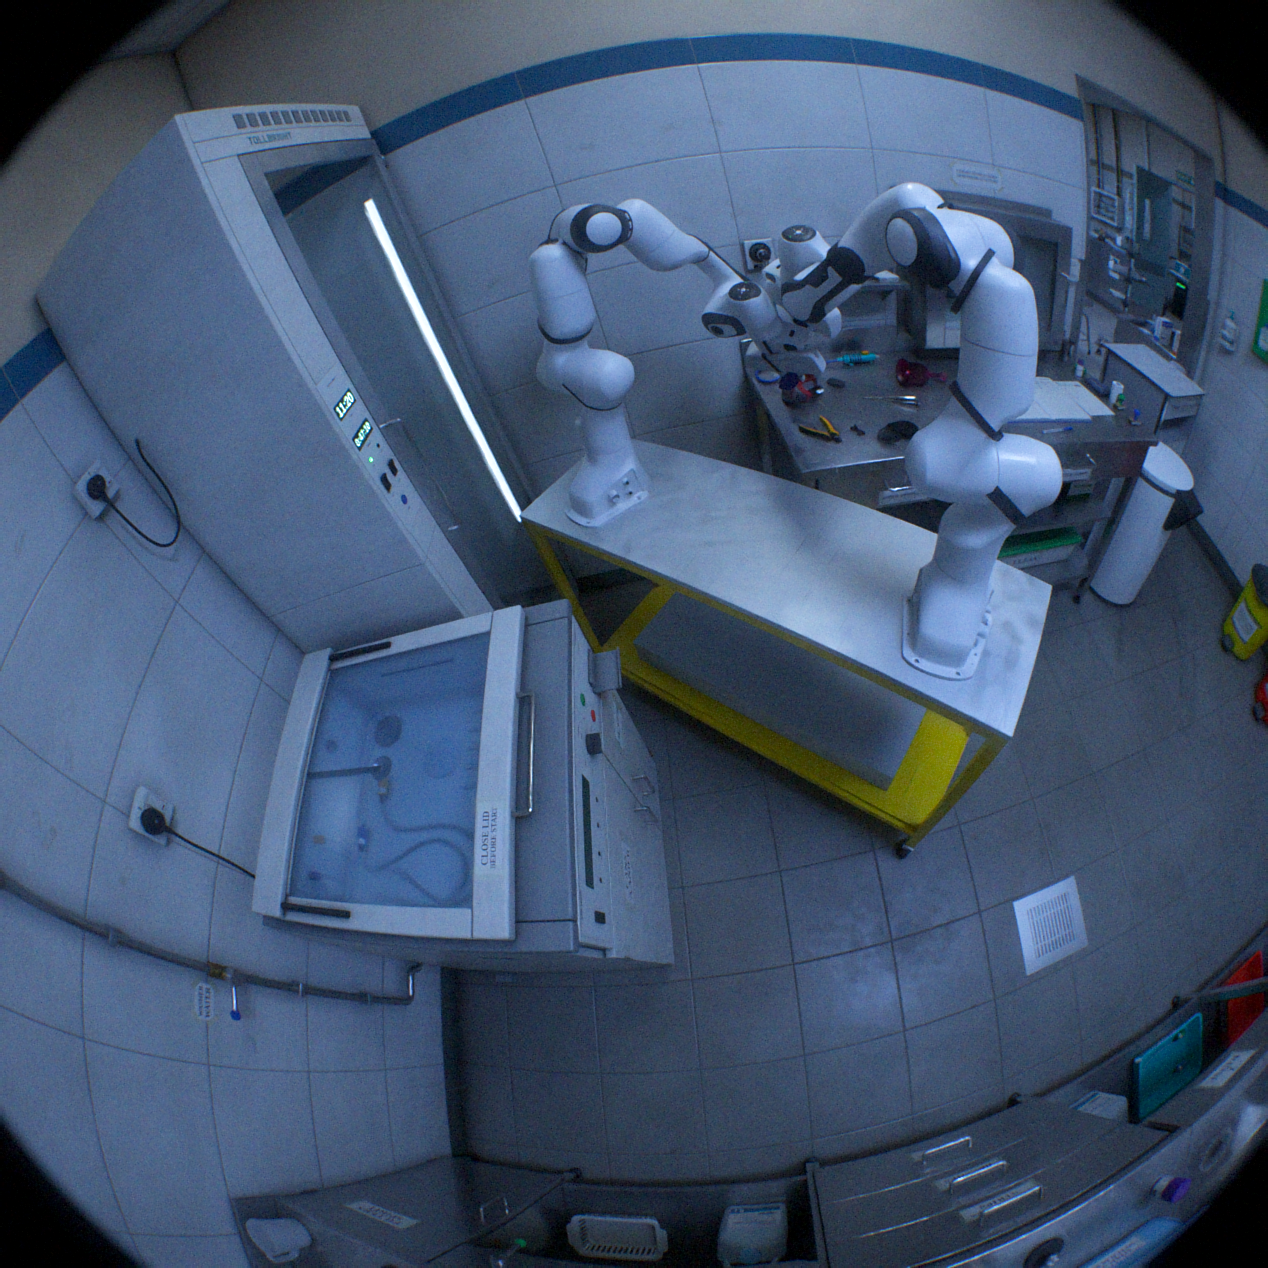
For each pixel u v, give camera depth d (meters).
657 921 1.240
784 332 1.021
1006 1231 0.222
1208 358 1.072
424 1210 0.560
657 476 1.290
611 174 0.987
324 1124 0.661
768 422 1.687
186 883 0.653
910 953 1.217
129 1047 0.335
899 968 1.200
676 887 1.525
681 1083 1.147
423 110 0.731
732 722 1.569
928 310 1.177
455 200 0.989
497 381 1.491
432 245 1.089
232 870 0.786
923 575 0.838
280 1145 0.508
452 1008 1.372
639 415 1.646
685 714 1.870
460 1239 0.462
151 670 0.696
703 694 1.647
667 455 1.334
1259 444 0.924
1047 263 1.023
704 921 1.442
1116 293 2.296
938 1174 0.539
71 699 0.486
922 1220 0.379
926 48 0.519
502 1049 1.292
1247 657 1.172
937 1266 0.214
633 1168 0.983
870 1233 0.399
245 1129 0.459
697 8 0.537
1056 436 1.058
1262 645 1.164
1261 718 1.034
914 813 1.268
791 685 1.479
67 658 0.487
